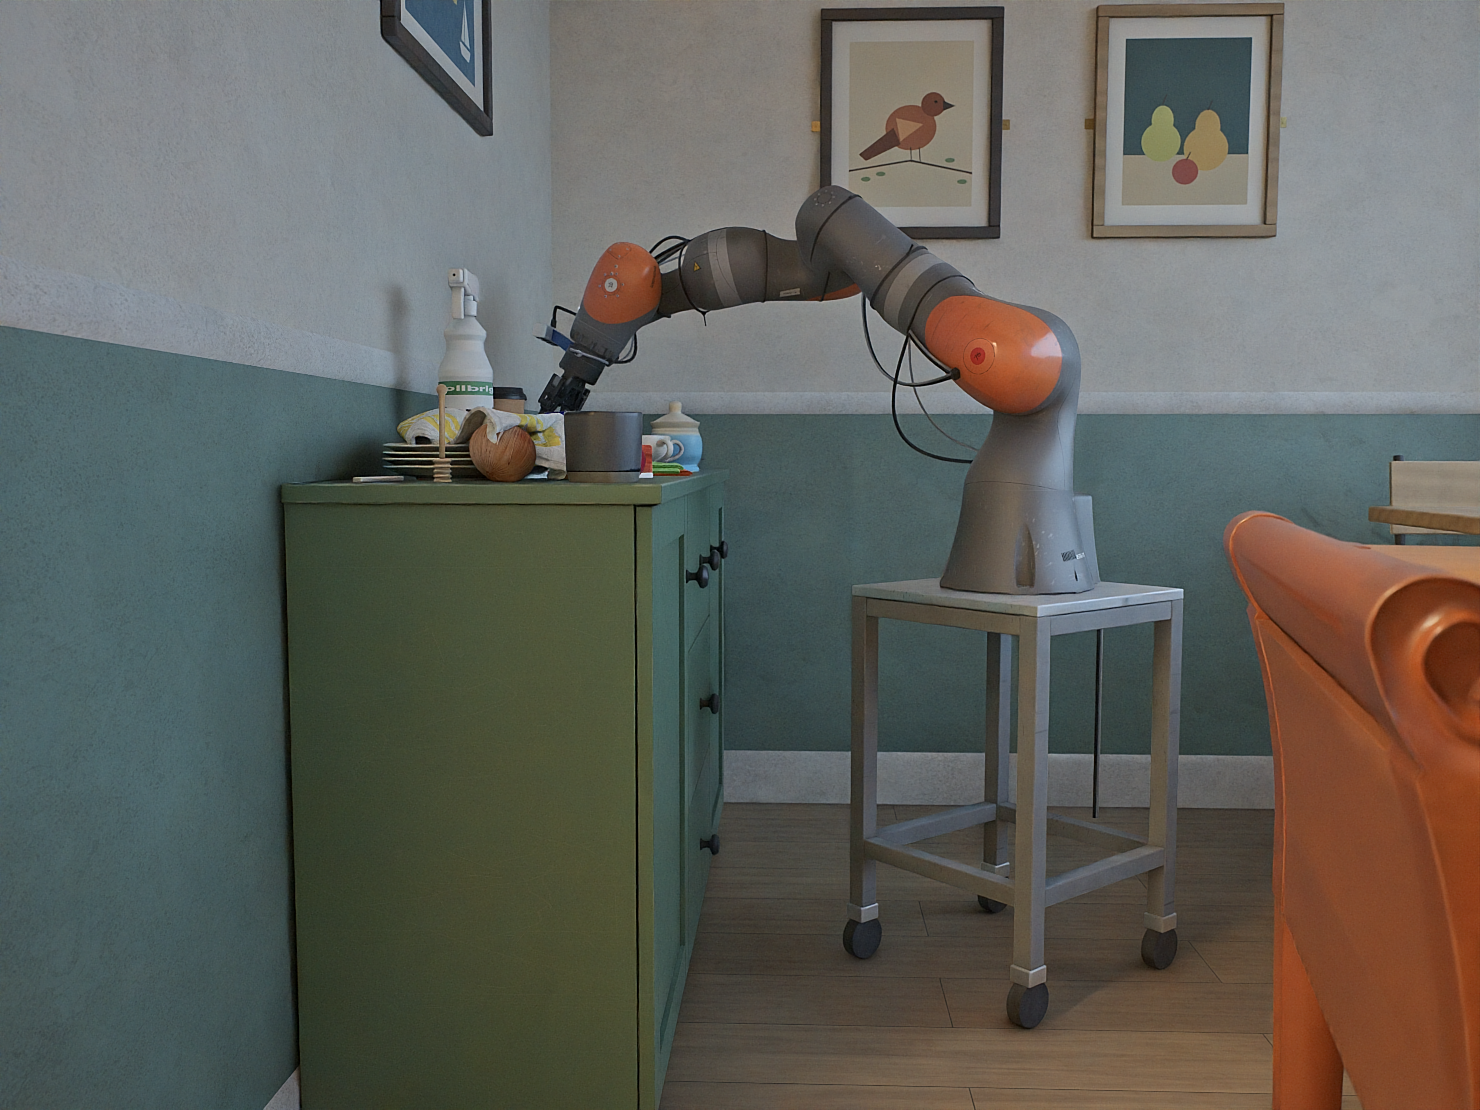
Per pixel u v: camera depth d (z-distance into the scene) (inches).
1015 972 74.49
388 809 57.57
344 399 65.09
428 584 56.66
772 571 121.15
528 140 109.00
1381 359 117.27
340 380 64.51
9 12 37.36
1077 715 121.08
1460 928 17.64
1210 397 117.98
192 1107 49.02
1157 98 115.81
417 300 77.48
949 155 116.97
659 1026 59.98
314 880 57.98
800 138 117.78
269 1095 56.20
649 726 56.84
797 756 122.32
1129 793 121.25
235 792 52.65
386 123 71.51
